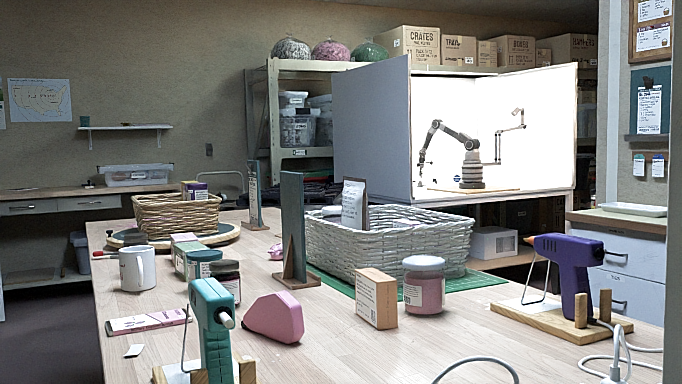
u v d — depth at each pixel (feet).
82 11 15.739
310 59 17.556
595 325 3.138
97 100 16.080
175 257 4.870
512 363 2.777
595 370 2.670
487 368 2.726
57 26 15.501
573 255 3.176
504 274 16.309
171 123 17.014
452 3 19.672
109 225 7.912
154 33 16.606
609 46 8.475
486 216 19.536
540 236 3.397
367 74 13.908
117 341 3.240
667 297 1.524
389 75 12.968
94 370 10.166
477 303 3.781
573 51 19.576
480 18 21.698
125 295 4.222
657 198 7.935
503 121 17.077
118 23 16.163
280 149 15.822
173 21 16.812
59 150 15.758
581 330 3.065
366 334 3.243
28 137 15.405
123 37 16.249
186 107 17.169
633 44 8.063
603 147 8.691
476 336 3.163
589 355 2.851
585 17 22.681
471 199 13.345
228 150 17.834
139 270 4.179
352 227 4.546
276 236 6.598
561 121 15.069
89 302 14.576
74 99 15.823
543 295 3.745
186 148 17.264
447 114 17.670
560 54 19.876
